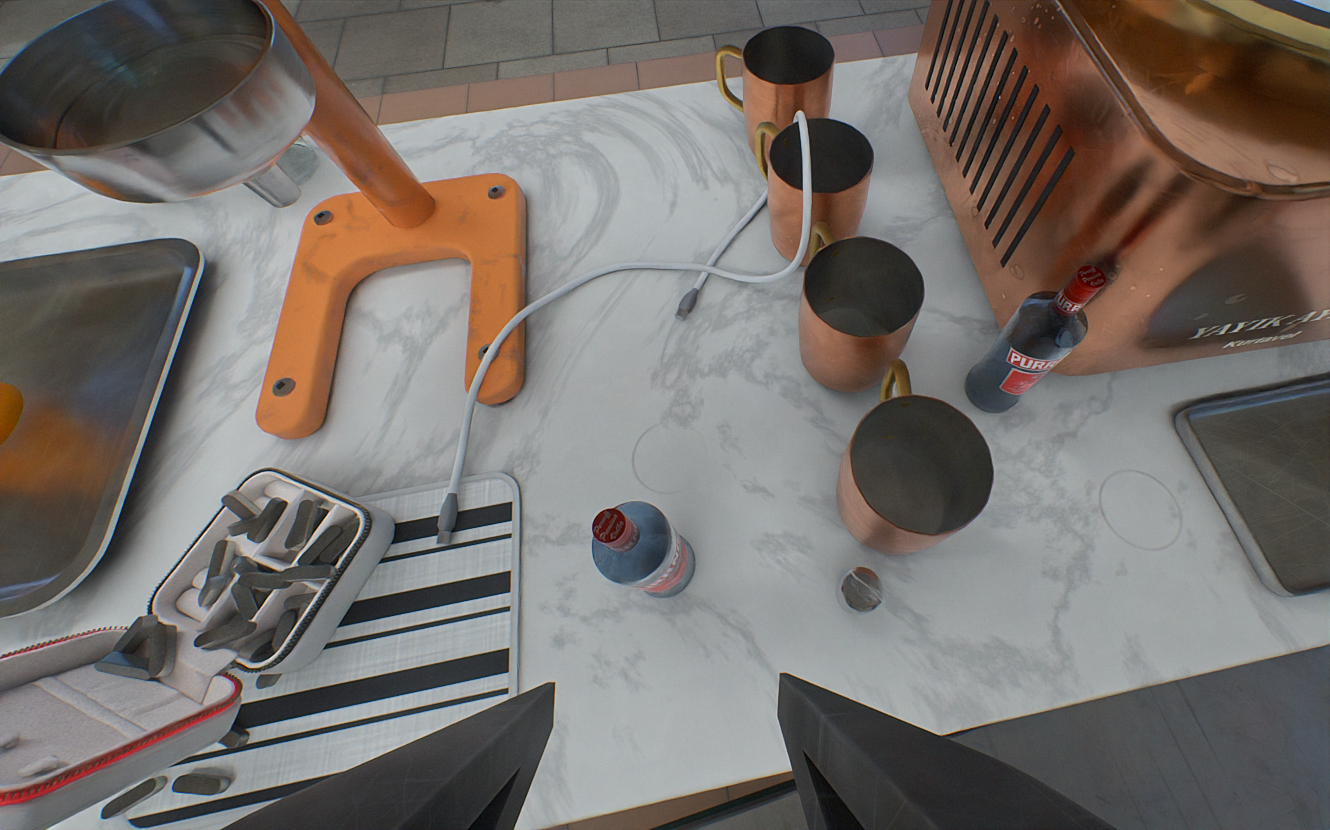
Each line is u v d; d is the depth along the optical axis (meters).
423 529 0.385
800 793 0.108
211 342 0.459
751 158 0.549
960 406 0.426
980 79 0.407
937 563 0.374
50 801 0.232
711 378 0.439
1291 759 0.363
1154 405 0.425
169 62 0.295
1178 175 0.257
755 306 0.469
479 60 2.055
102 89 0.287
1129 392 0.430
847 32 2.109
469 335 0.435
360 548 0.355
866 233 0.504
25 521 0.389
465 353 0.451
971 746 0.368
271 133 0.275
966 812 0.066
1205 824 0.348
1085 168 0.308
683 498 0.396
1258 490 0.390
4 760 0.249
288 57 0.282
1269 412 0.417
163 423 0.426
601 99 0.591
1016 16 0.352
